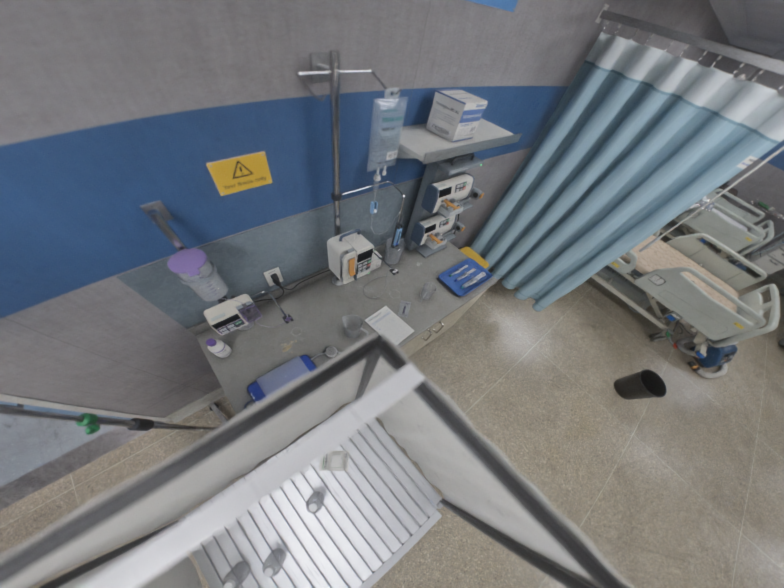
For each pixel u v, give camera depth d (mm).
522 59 986
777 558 1461
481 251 2377
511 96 1141
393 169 1074
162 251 735
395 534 906
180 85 478
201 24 423
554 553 419
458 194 1235
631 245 1422
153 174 573
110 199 553
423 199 1208
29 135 390
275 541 838
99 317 757
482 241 2243
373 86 731
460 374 2074
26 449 1342
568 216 1627
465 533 1445
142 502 382
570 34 1020
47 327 667
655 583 1337
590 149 1402
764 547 1494
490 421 1878
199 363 1314
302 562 812
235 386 1006
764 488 1744
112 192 545
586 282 2953
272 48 520
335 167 792
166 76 453
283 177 798
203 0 398
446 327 1989
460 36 752
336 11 528
